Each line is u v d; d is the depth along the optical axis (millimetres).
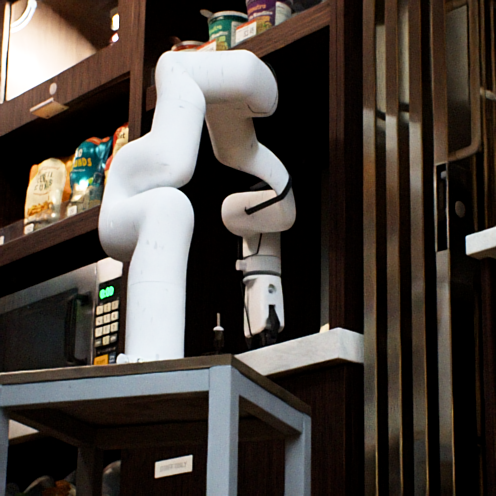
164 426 2481
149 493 2863
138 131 3140
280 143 3383
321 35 2874
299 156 3453
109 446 2512
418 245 2475
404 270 2506
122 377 2173
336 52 2715
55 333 3261
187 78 2495
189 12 3305
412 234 2491
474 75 2493
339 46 2712
